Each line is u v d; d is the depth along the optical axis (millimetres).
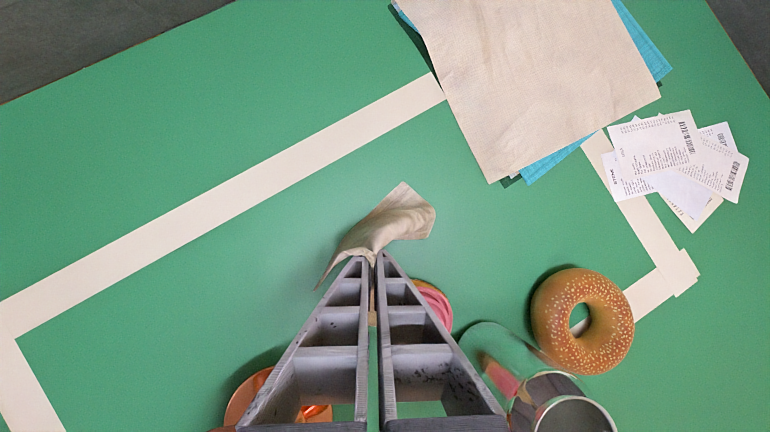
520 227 273
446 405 76
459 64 271
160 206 242
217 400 233
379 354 76
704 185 295
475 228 268
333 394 75
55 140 238
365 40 275
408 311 82
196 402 231
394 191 261
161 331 233
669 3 315
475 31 267
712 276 289
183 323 235
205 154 250
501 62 279
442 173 270
